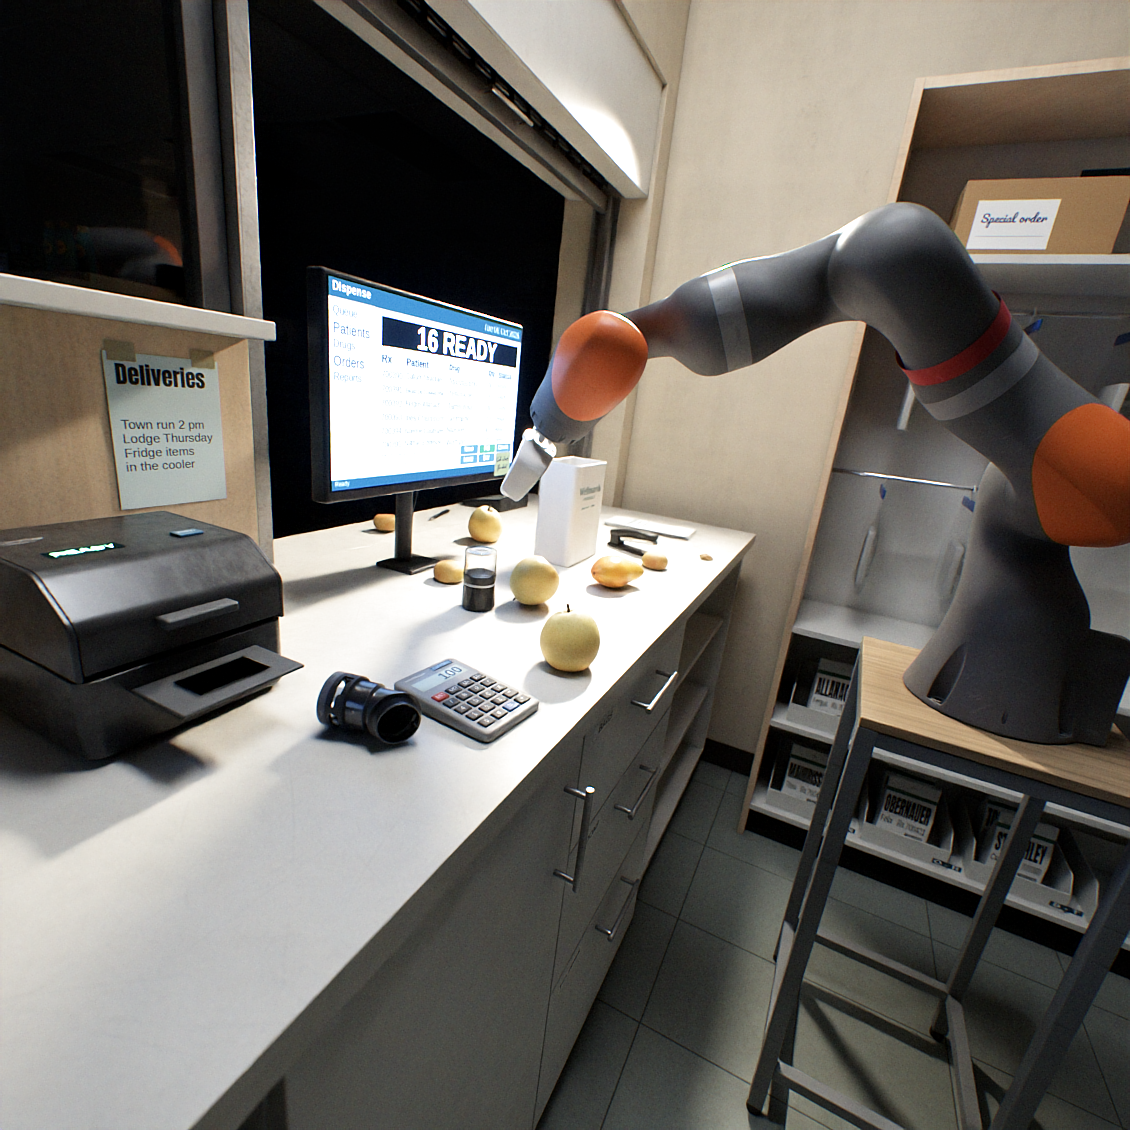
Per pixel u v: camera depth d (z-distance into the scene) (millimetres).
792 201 1680
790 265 767
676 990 1330
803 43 1587
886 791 1701
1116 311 1424
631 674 841
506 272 6342
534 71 1138
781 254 784
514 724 644
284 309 7879
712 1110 1110
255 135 4307
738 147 1709
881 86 1535
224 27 726
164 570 553
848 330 1691
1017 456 766
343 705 578
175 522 662
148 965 354
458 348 1045
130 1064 304
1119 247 1397
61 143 4957
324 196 5650
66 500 679
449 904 493
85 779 498
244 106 762
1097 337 1450
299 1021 339
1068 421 731
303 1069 362
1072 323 1464
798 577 1593
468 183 4834
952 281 665
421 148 4194
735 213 1751
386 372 904
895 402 1668
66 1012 324
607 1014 1262
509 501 1768
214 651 585
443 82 1122
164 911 389
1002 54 1421
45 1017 321
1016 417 749
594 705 715
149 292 2431
